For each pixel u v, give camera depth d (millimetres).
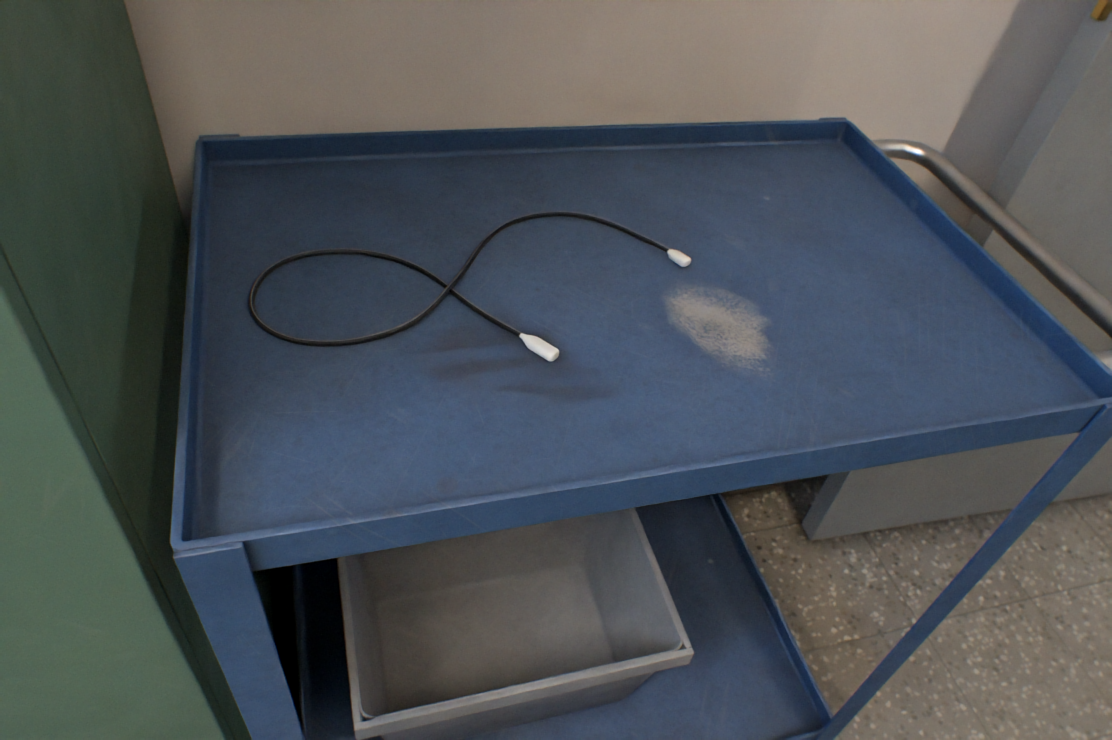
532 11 811
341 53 789
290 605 1328
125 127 644
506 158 824
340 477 518
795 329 681
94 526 490
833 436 596
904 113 1038
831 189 859
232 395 556
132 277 605
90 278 498
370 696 957
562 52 851
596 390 601
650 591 1057
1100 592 1542
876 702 1328
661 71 899
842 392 632
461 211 747
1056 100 917
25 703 608
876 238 800
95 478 463
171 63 752
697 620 1228
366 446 538
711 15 867
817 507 1499
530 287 679
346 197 741
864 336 686
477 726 1024
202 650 689
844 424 607
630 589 1113
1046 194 1003
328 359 591
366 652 1005
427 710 887
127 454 532
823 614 1435
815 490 1638
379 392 574
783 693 1161
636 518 1105
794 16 895
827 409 616
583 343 637
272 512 493
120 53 659
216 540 447
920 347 684
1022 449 1478
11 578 503
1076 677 1406
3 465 436
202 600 472
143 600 557
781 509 1593
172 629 595
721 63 913
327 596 1184
